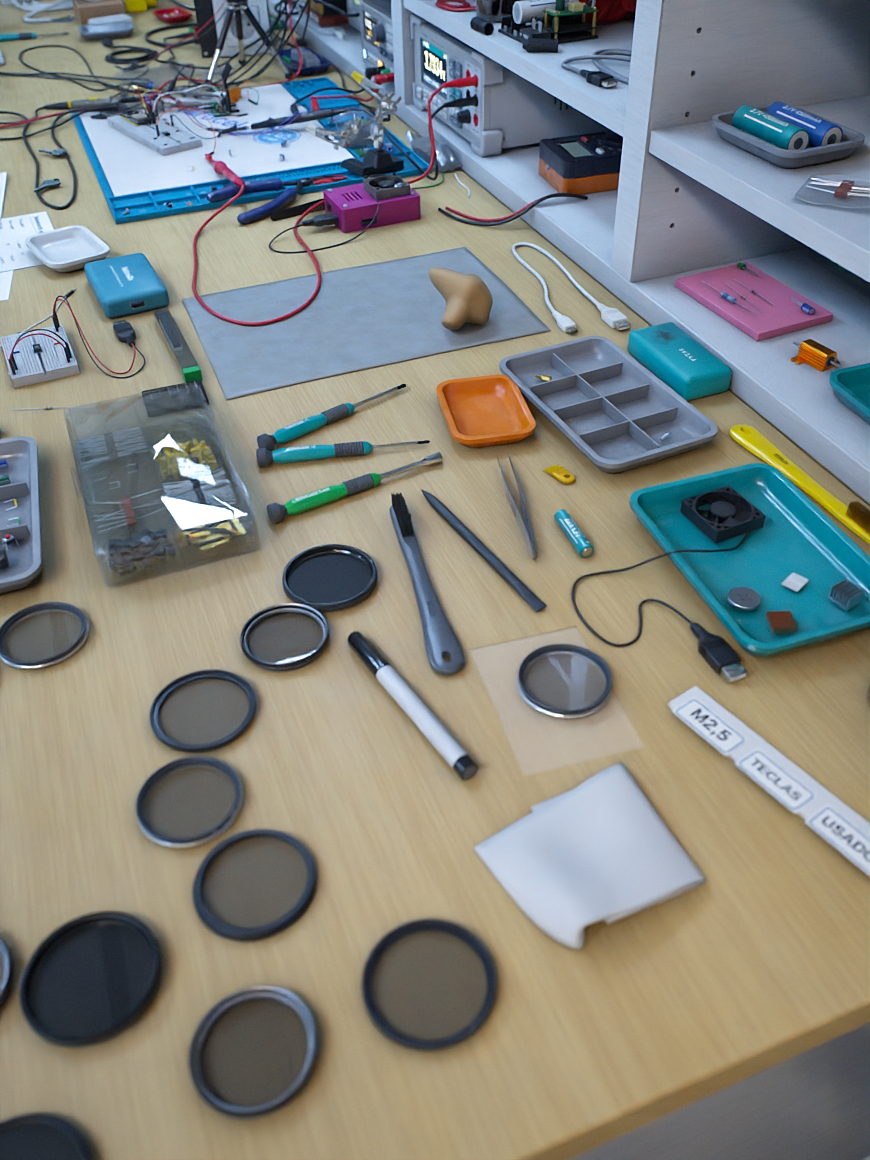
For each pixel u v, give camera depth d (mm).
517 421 801
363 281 1005
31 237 1072
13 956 471
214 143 1310
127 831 521
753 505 694
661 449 745
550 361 868
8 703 590
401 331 924
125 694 594
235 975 461
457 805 529
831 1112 664
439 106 1287
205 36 1633
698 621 630
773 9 830
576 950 467
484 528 705
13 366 859
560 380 830
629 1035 437
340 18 1701
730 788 534
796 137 775
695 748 554
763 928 473
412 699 571
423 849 509
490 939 472
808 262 967
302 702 586
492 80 1150
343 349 900
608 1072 425
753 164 788
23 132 1365
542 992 452
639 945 468
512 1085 422
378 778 543
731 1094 557
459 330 923
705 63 837
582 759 550
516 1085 422
